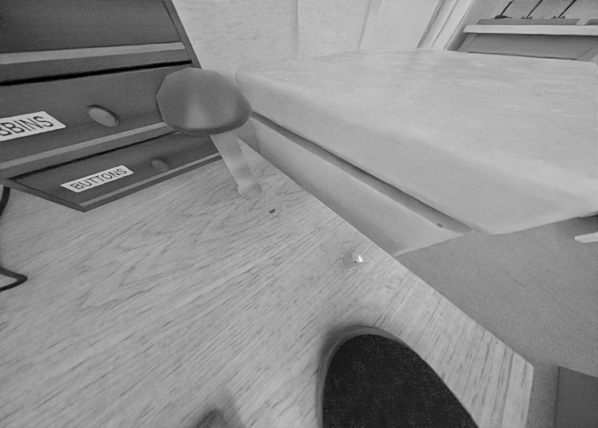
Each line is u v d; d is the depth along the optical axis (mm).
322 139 165
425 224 132
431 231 132
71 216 163
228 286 119
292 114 177
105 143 141
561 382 557
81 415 80
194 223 156
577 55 636
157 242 143
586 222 998
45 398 84
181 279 122
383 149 120
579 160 73
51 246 142
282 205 170
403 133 104
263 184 192
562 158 74
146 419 79
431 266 831
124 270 127
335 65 228
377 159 129
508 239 927
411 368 63
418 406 52
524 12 814
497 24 722
